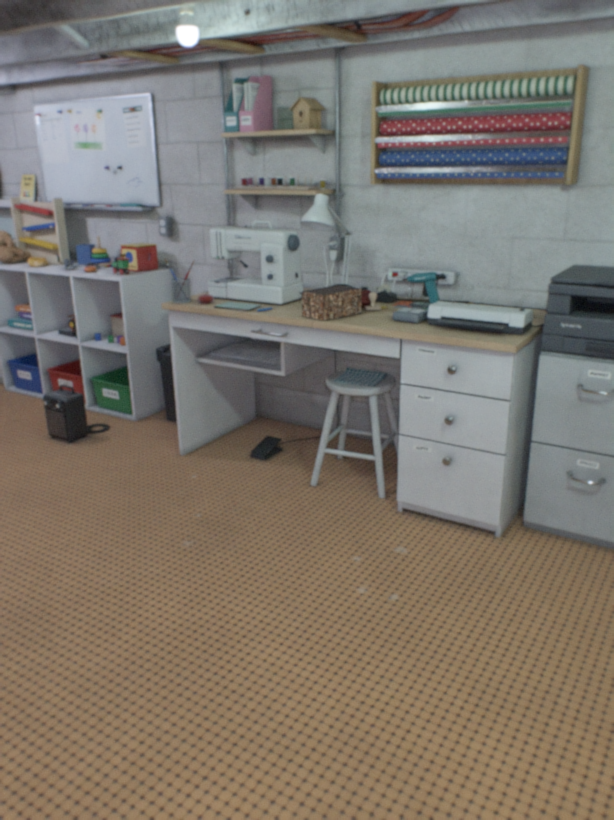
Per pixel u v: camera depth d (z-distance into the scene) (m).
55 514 2.794
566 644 2.000
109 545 2.560
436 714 1.757
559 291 2.336
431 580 2.315
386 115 2.861
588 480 2.438
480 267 2.941
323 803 1.519
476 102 2.658
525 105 2.572
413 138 2.826
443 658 1.953
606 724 1.717
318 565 2.411
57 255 4.096
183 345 3.209
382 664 1.934
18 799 1.541
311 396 3.603
